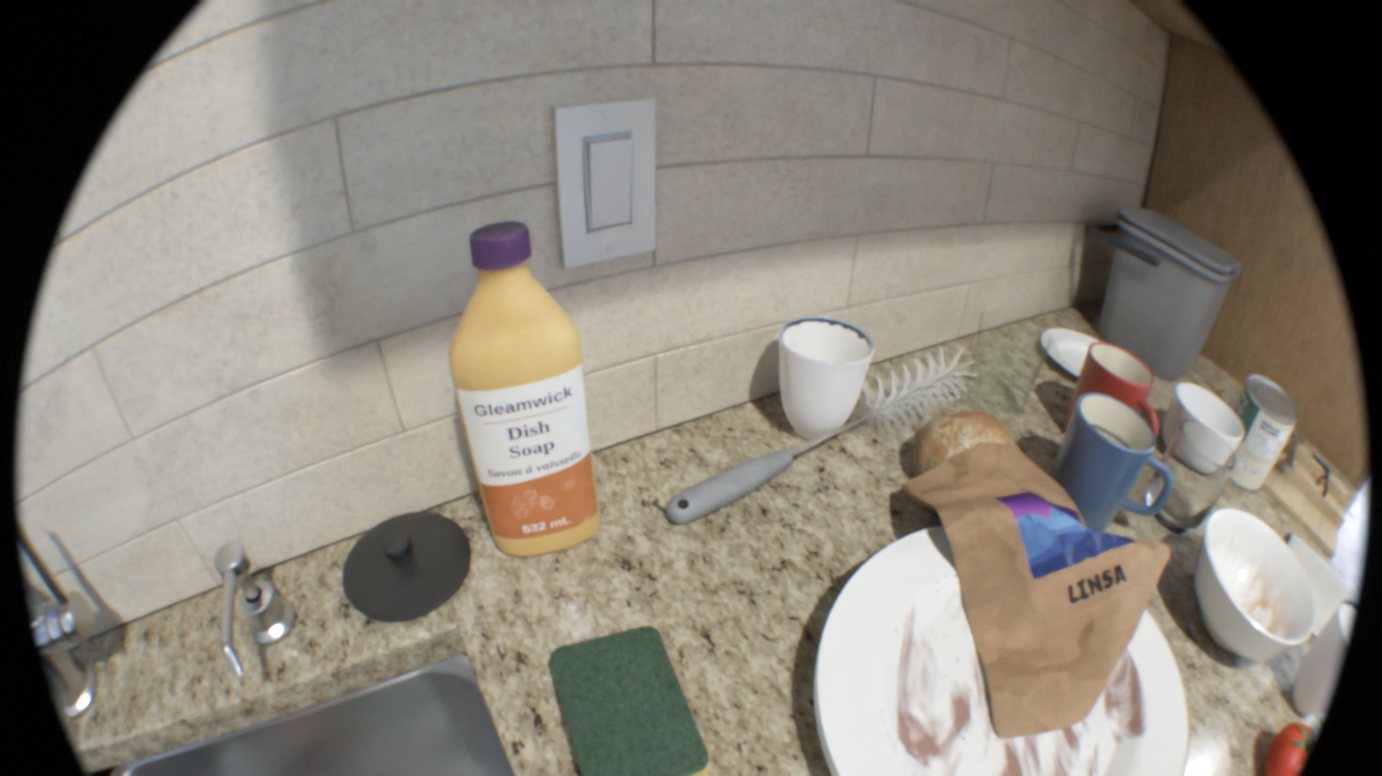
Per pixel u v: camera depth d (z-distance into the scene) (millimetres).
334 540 422
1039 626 343
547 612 389
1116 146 644
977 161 532
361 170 286
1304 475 473
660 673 322
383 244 322
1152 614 375
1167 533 442
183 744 296
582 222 380
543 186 357
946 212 553
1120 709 300
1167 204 743
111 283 219
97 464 264
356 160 281
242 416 326
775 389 581
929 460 464
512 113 314
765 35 353
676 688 315
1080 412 413
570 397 355
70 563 274
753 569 421
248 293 286
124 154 182
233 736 321
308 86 235
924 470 470
